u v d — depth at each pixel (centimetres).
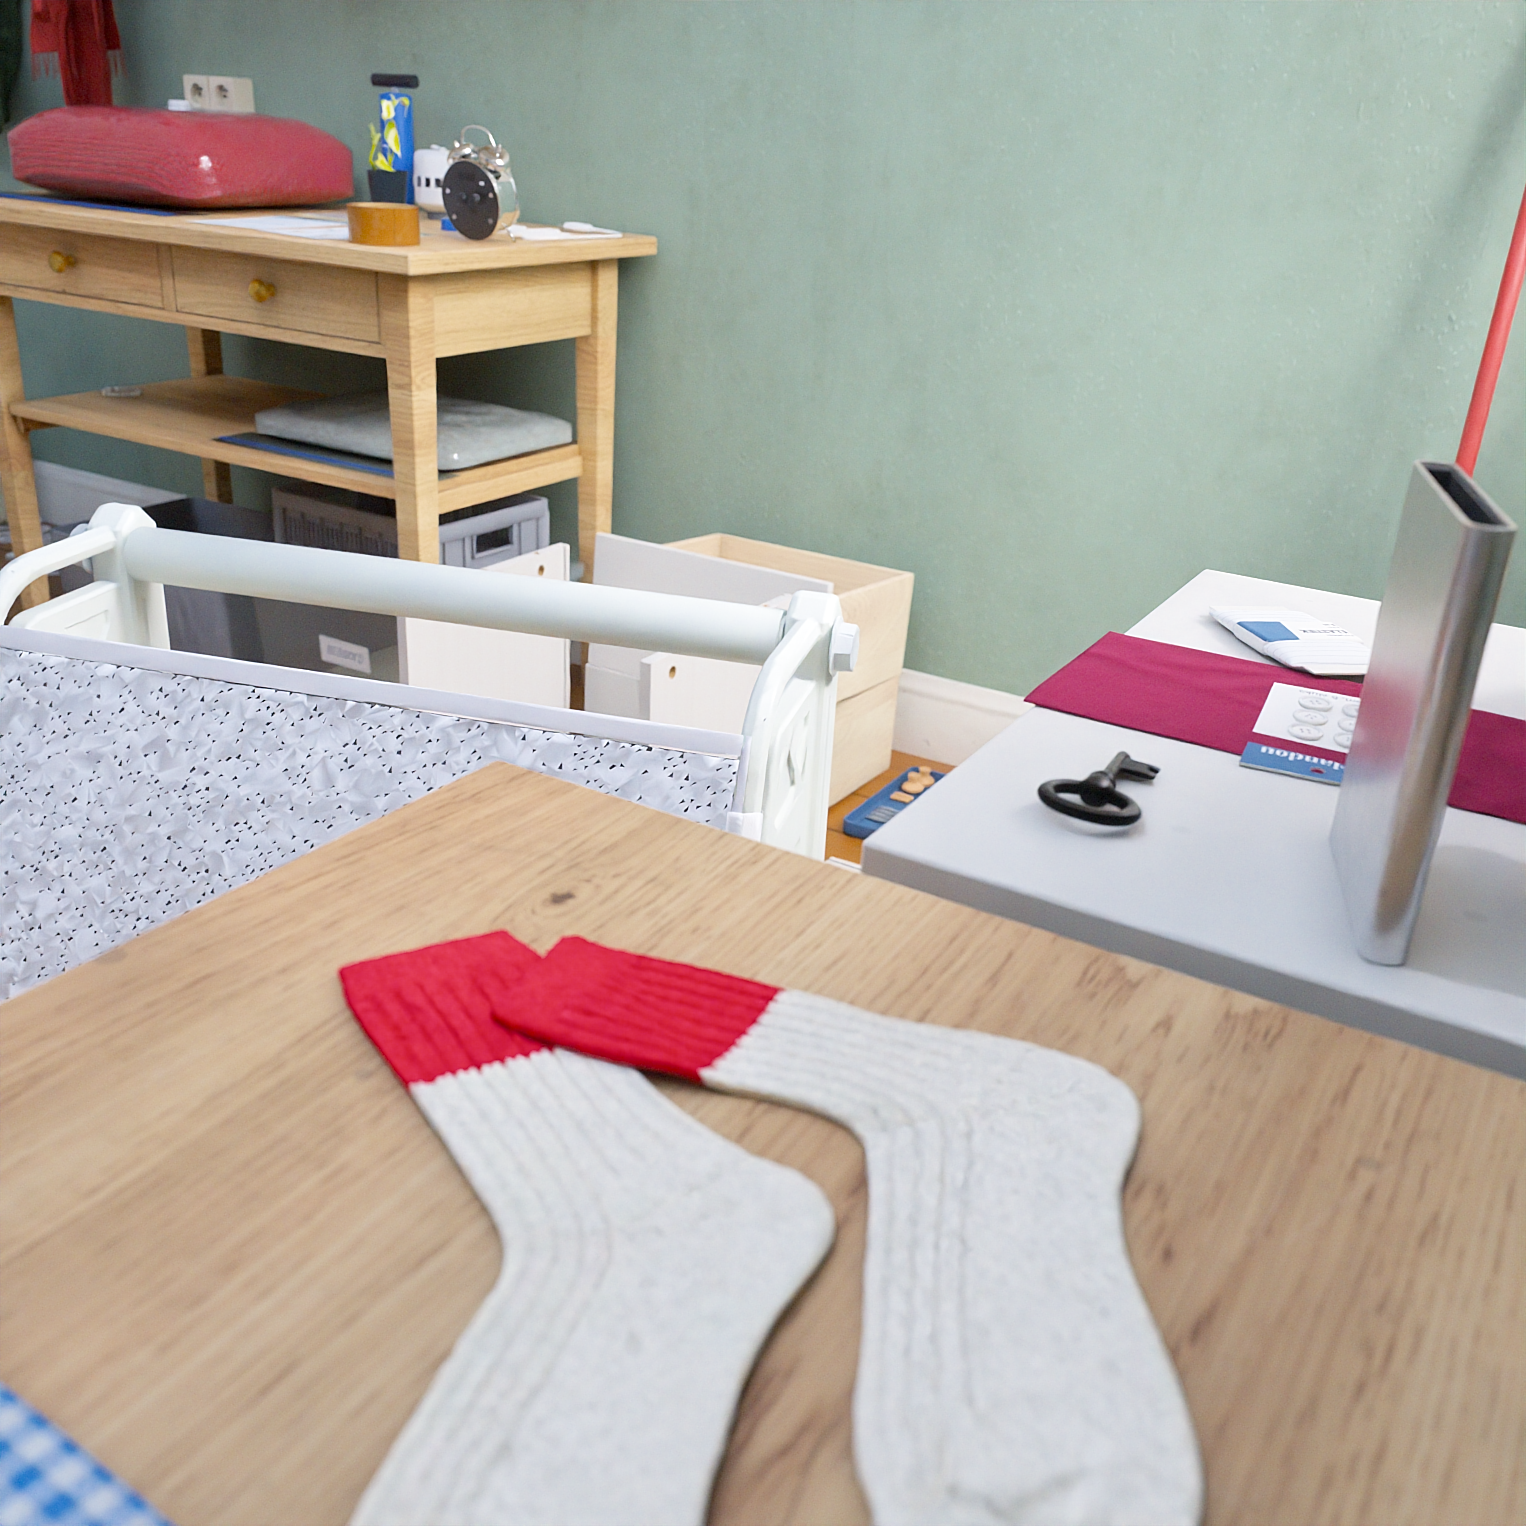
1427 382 193.8
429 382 212.8
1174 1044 42.3
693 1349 30.4
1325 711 66.9
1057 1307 32.0
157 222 219.9
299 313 217.6
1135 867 52.4
